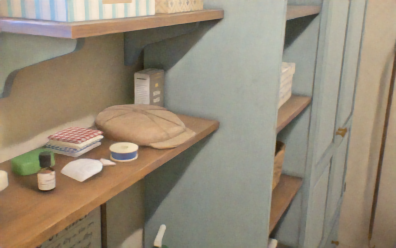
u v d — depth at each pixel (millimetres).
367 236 2892
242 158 1268
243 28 1179
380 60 2616
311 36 1524
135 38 1262
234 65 1216
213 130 1250
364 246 2917
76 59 1123
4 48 866
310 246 1883
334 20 1624
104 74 1232
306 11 1327
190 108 1318
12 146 984
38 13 772
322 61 1527
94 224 1278
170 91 1340
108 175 903
